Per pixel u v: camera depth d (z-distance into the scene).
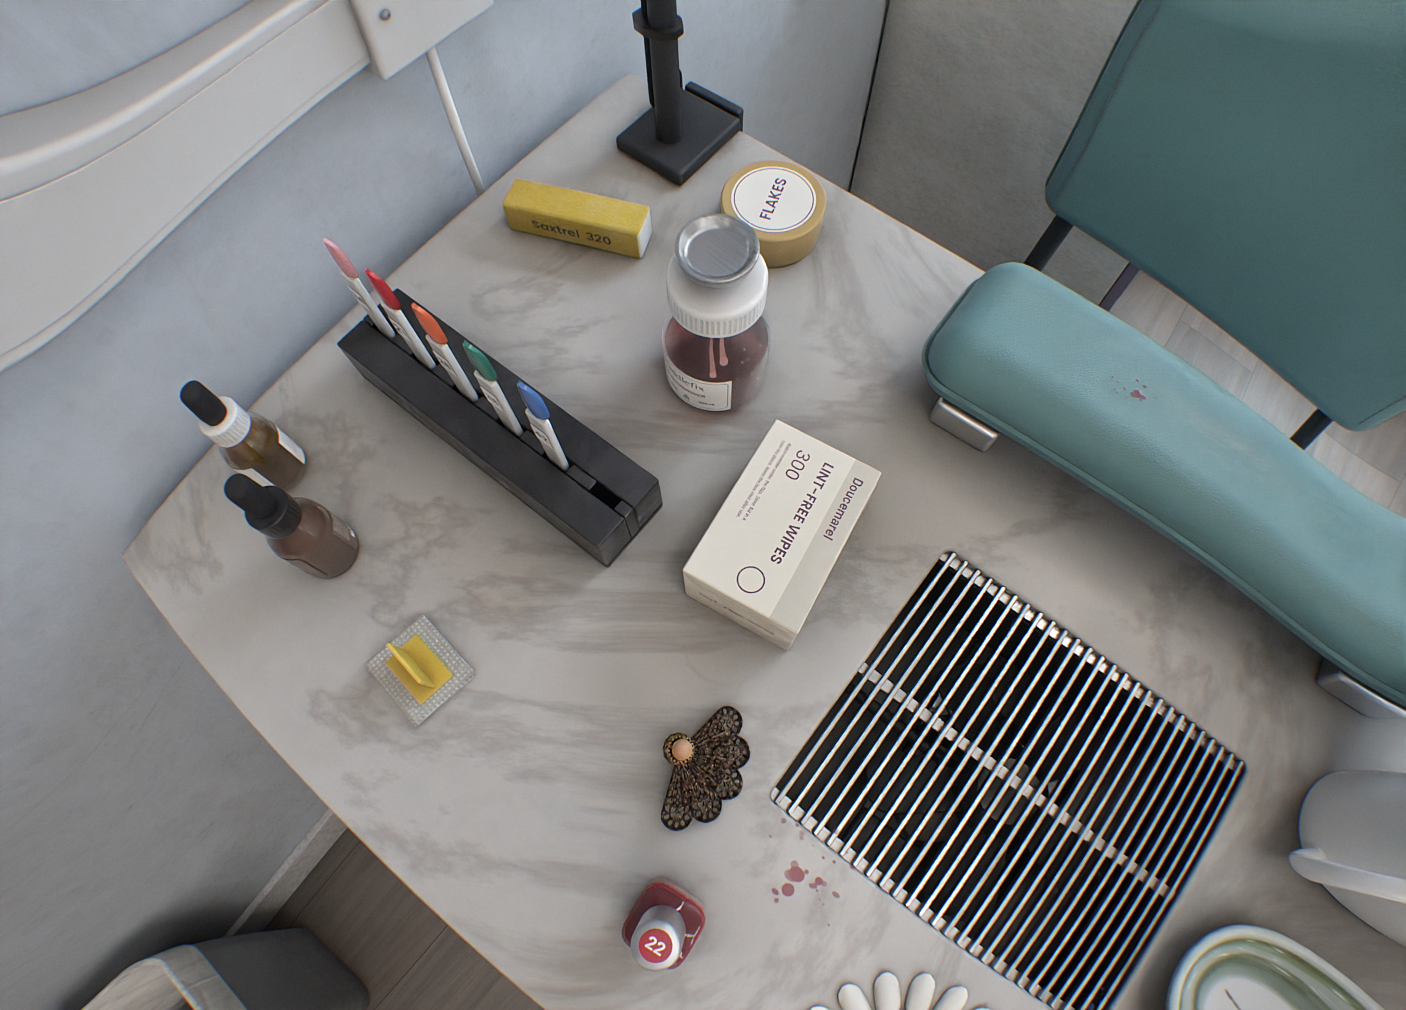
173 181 0.324
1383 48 0.487
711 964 0.354
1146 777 0.383
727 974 0.352
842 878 0.367
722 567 0.371
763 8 0.692
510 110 0.526
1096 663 0.404
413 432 0.455
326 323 0.510
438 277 0.495
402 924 1.031
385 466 0.447
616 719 0.395
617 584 0.420
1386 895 0.304
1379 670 0.343
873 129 1.074
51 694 0.467
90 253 0.312
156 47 0.306
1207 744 0.388
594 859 0.371
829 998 0.347
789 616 0.362
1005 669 0.403
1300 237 0.570
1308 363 0.638
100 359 0.368
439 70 0.433
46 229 0.295
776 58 0.774
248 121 0.339
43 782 0.511
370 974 1.002
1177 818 0.419
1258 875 0.359
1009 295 0.398
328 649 0.409
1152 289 1.402
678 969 0.353
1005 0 0.772
